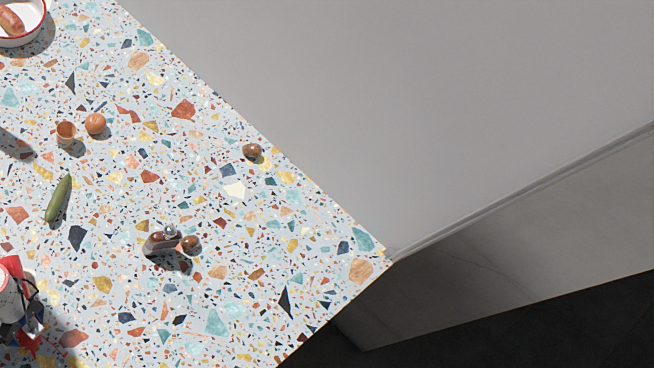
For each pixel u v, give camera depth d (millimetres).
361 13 1126
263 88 1463
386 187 1323
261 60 1413
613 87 863
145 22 1704
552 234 1239
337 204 1484
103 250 1442
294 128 1455
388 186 1317
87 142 1566
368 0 1099
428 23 1032
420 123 1159
